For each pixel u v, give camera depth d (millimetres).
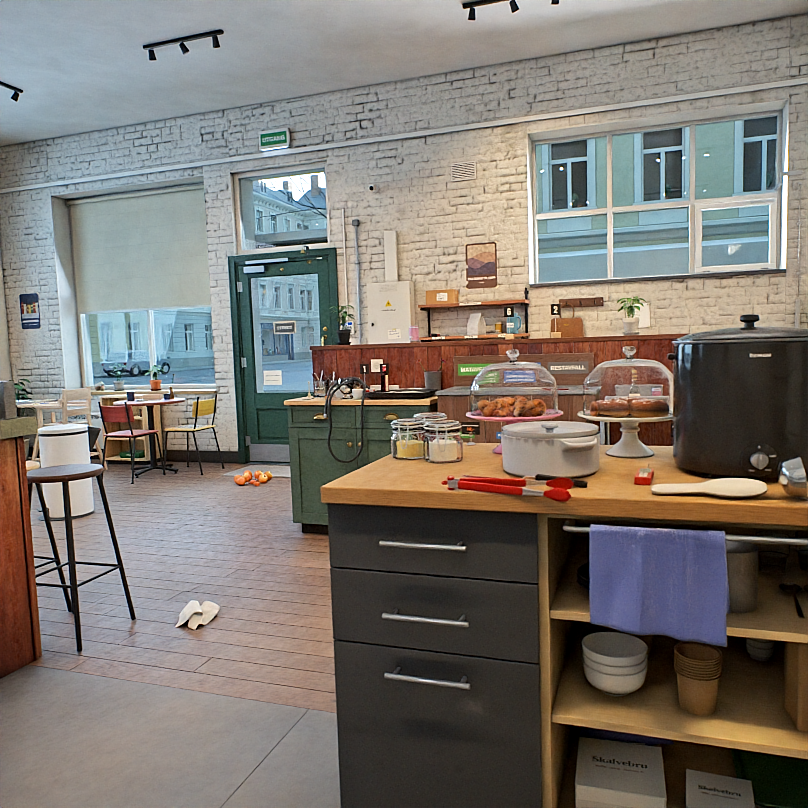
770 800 1659
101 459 7330
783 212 5762
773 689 1615
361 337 6954
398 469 1793
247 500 5684
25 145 8090
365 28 5458
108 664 2773
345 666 1663
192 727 2288
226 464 7494
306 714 2345
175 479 6723
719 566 1336
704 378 1528
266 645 2900
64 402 6917
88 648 2929
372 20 5327
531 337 6393
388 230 6743
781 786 1708
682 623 1362
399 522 1581
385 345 4732
